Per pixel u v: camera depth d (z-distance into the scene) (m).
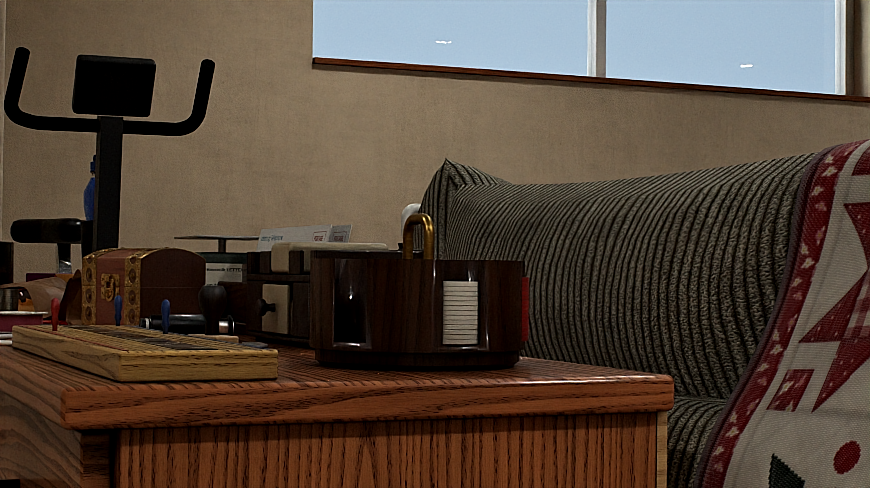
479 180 1.874
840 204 1.076
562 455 0.995
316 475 0.926
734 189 1.187
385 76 4.537
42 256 4.125
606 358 1.318
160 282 1.570
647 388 1.007
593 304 1.321
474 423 0.969
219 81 4.331
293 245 1.348
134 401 0.869
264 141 4.383
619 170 4.859
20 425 1.110
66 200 4.153
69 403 0.855
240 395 0.895
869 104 5.268
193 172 4.297
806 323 1.056
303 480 0.923
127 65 3.215
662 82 4.905
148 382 0.899
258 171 4.375
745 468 1.022
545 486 0.989
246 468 0.908
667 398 1.014
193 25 4.302
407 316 1.022
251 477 0.909
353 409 0.923
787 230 1.120
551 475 0.991
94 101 3.227
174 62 4.279
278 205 4.398
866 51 5.333
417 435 0.953
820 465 0.957
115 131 3.260
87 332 1.142
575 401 0.985
